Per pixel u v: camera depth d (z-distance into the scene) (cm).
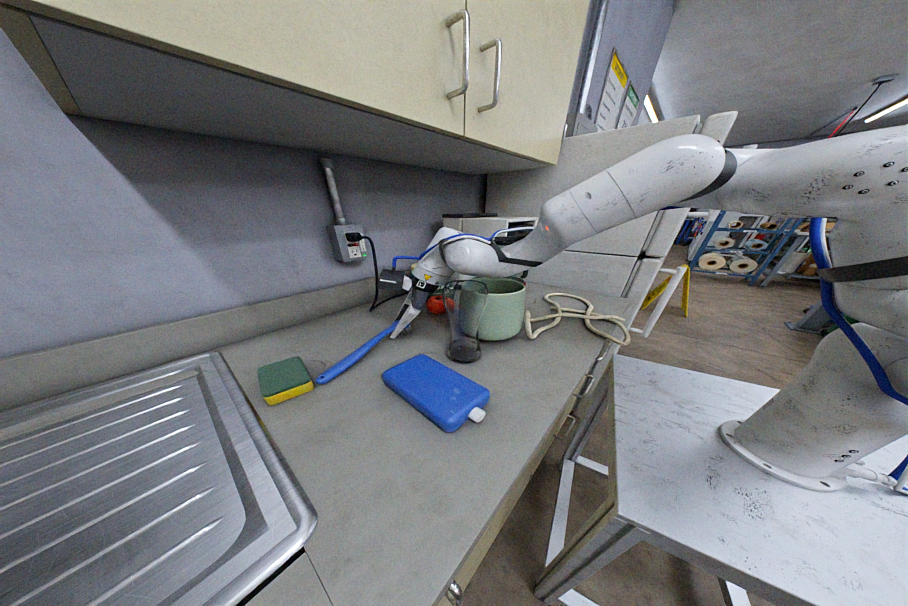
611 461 40.8
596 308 72.2
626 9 132.3
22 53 20.3
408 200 76.9
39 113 31.6
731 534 29.5
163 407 37.5
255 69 23.4
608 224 29.3
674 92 318.9
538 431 32.4
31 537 22.6
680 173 23.4
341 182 60.8
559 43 54.8
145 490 26.3
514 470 27.6
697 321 227.4
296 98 28.9
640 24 152.0
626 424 44.7
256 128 39.2
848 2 180.6
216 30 21.0
